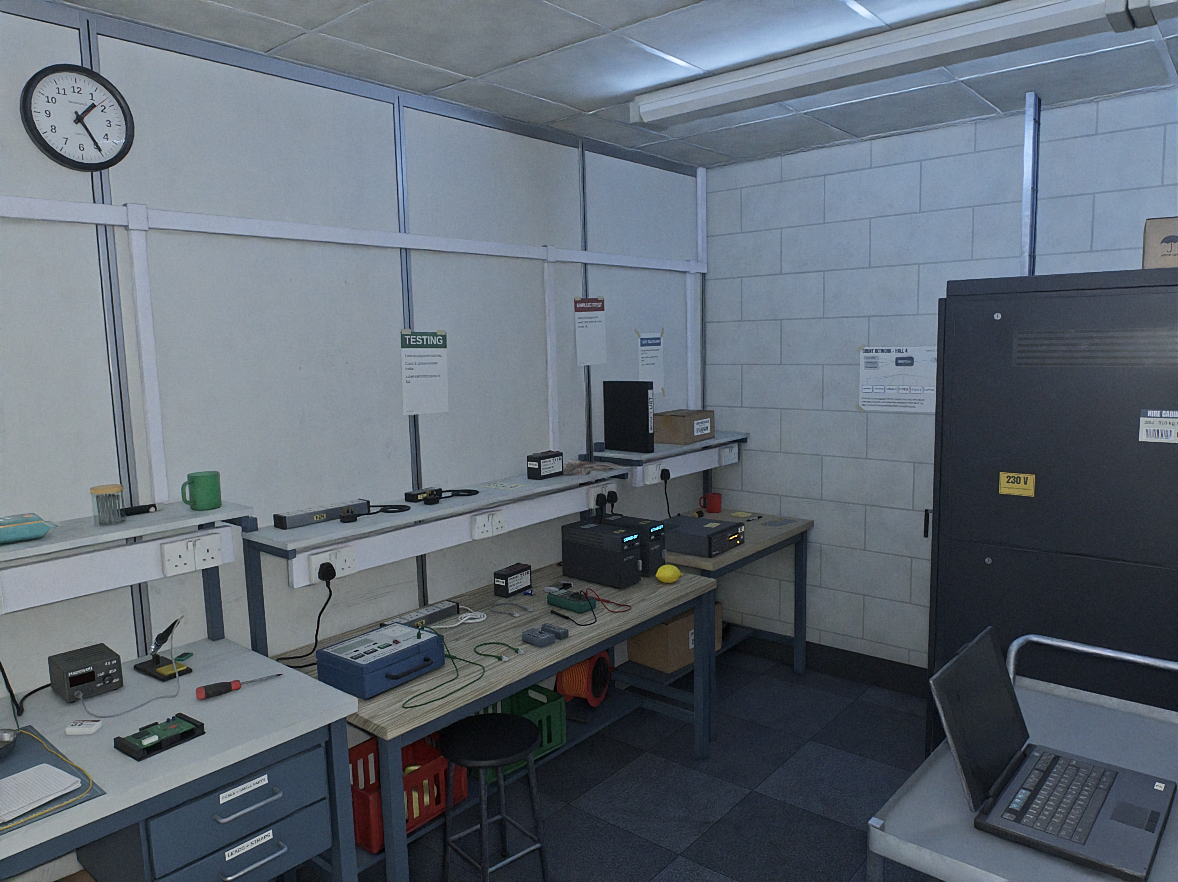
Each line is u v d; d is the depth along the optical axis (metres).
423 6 2.132
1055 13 2.078
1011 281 2.725
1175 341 2.450
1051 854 1.276
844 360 3.933
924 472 3.748
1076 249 3.258
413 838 2.591
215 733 1.810
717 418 4.427
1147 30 2.411
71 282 2.098
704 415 3.997
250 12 2.132
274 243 2.518
